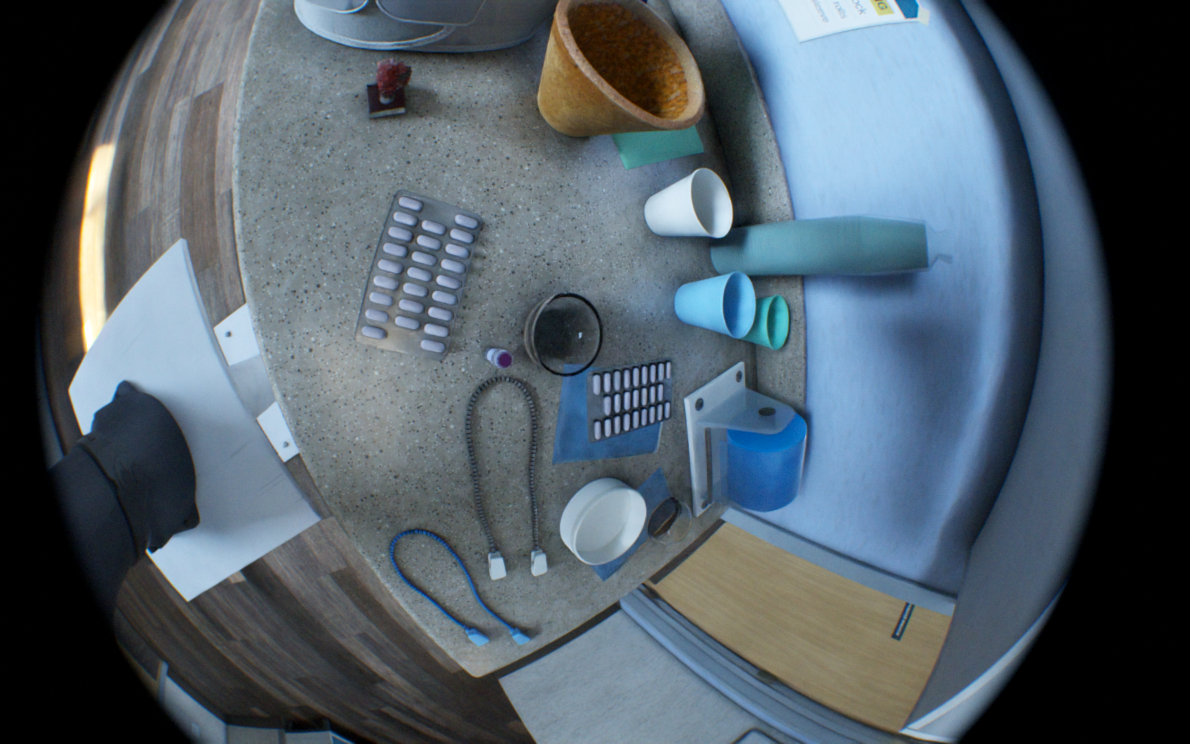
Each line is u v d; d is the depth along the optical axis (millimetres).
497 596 312
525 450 311
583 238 316
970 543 186
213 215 592
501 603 315
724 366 460
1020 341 128
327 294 207
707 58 353
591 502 326
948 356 237
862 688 493
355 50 169
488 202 264
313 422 209
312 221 191
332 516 937
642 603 1474
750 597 1248
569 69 176
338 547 947
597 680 1209
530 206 284
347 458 226
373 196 214
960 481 223
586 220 315
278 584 786
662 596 1455
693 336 415
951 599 184
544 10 188
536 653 1427
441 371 262
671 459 423
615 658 1327
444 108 228
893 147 219
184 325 170
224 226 630
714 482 477
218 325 663
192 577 150
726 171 426
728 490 427
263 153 153
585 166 306
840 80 231
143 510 78
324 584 905
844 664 661
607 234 329
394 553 250
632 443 381
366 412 233
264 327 181
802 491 501
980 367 193
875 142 238
